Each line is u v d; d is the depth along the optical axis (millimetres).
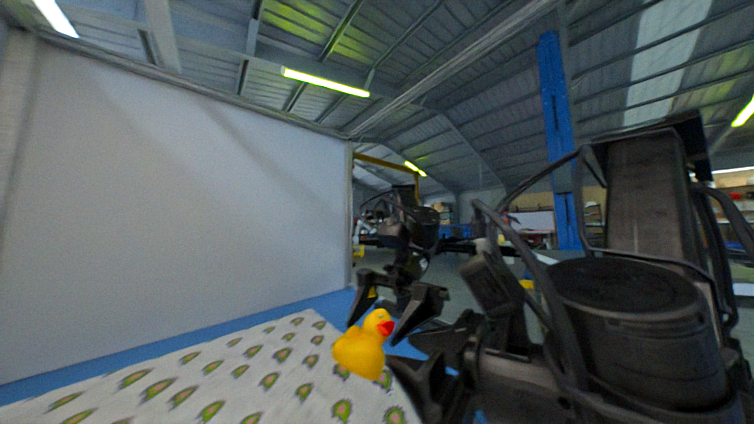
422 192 13118
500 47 3657
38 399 371
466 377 147
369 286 322
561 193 2544
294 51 2839
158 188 589
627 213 189
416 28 2819
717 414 76
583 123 5761
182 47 2415
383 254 6887
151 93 598
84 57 521
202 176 660
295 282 832
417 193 8051
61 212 477
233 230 704
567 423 115
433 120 6588
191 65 2702
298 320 657
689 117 198
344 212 1033
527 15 453
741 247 4161
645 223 175
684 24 3413
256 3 2100
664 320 79
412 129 7194
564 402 119
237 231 711
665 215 169
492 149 7483
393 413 322
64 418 330
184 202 625
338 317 672
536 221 6926
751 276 788
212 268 655
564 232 2502
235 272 696
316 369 427
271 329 604
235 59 2755
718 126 5185
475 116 6164
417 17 2709
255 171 769
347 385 381
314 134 957
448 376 146
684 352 78
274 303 771
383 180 11473
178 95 639
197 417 325
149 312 555
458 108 5940
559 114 2611
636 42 3755
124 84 563
